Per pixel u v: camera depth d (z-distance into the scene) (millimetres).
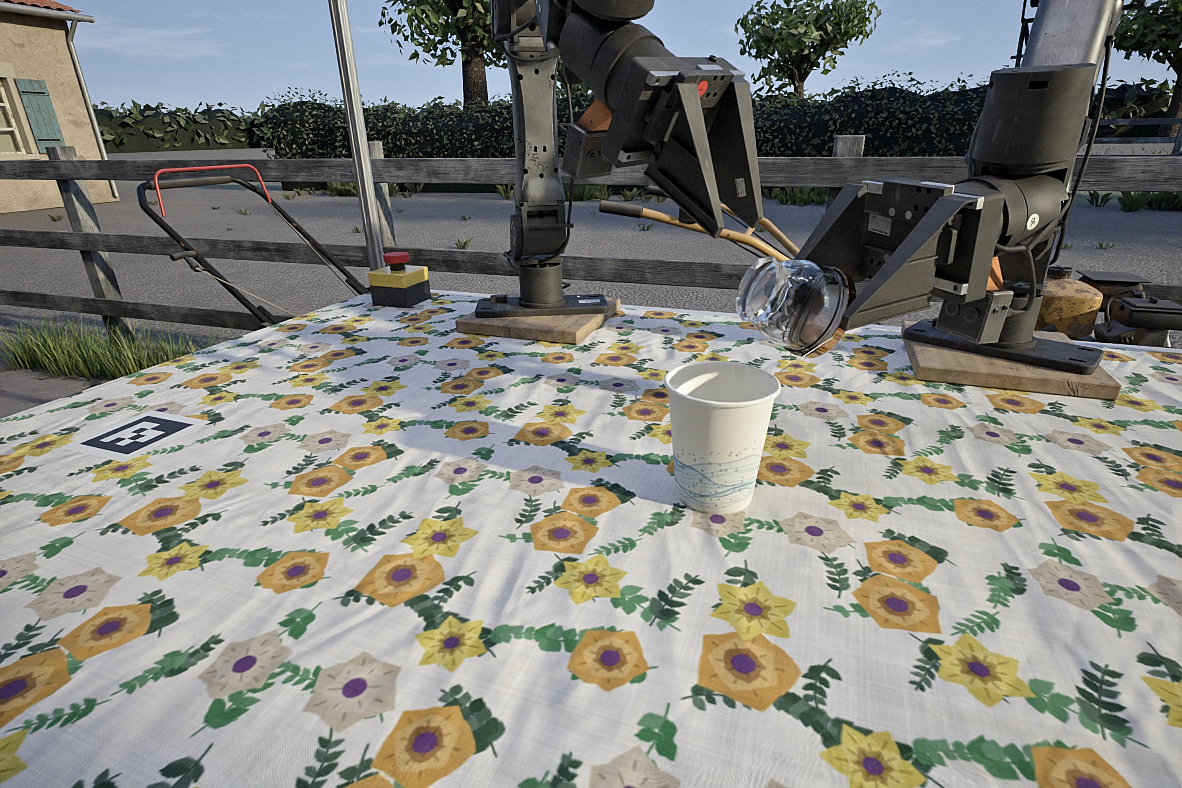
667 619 342
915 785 253
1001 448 519
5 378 3139
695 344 787
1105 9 486
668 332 836
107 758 269
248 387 671
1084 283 1564
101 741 276
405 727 281
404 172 2492
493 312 847
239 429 574
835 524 422
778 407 603
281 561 393
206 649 326
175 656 322
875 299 400
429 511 444
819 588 363
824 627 334
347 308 978
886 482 472
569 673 308
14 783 258
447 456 520
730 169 457
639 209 1571
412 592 365
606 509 443
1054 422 564
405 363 736
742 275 2215
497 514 439
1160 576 368
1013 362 660
